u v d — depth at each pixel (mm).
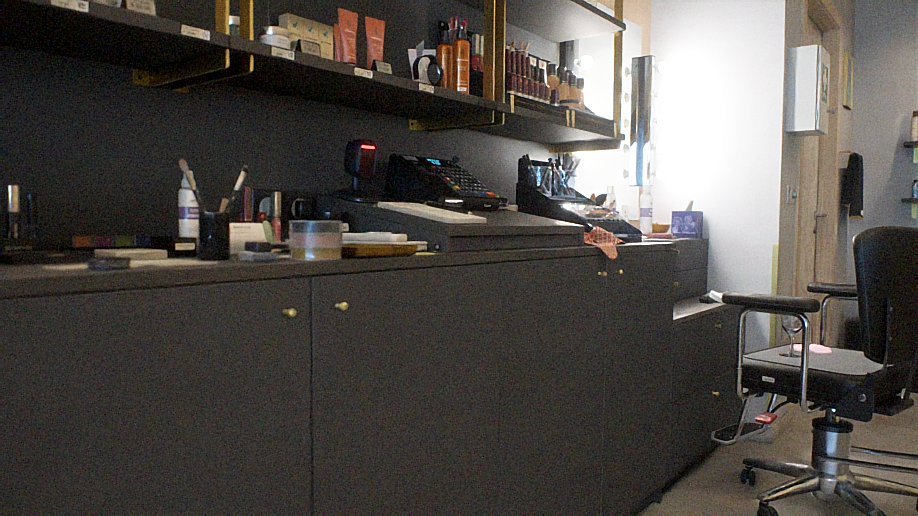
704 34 3047
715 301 2813
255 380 968
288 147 1554
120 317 811
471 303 1370
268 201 1480
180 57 1177
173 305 864
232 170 1441
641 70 3106
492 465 1455
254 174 1485
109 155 1235
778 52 2857
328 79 1360
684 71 3111
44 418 747
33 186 1136
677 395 2337
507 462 1501
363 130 1737
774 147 2885
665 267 2194
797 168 3116
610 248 1837
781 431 3068
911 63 4153
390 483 1203
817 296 3954
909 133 4178
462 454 1368
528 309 1542
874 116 4293
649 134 3095
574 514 1768
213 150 1403
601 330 1843
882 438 3011
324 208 1599
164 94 1313
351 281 1108
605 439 1895
